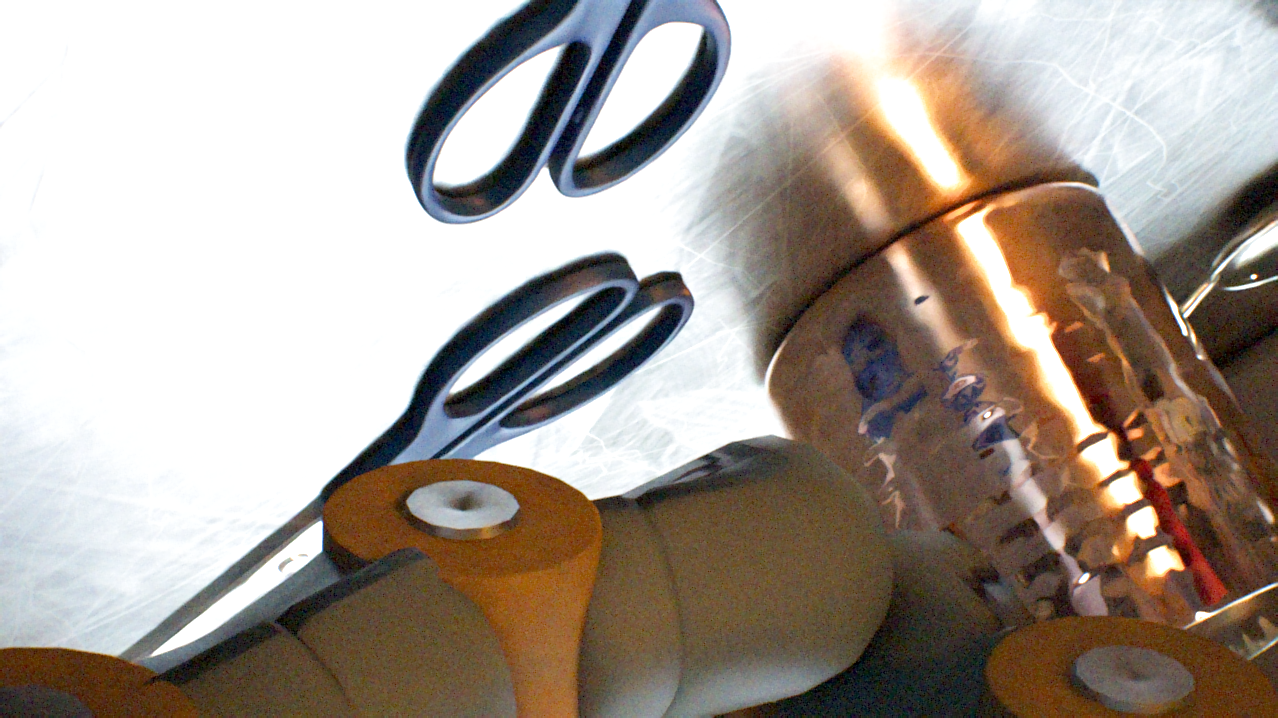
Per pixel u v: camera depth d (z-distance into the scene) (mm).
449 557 111
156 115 303
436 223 365
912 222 456
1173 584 425
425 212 361
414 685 105
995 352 444
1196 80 462
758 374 488
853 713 131
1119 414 439
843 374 457
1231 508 435
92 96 293
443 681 106
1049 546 432
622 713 117
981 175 452
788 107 388
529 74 339
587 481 495
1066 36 415
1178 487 433
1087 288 451
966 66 407
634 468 502
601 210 388
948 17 387
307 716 100
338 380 397
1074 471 434
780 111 388
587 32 328
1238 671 125
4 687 95
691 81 364
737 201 410
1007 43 406
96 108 296
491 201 361
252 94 310
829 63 381
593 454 483
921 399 447
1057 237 455
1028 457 437
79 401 360
